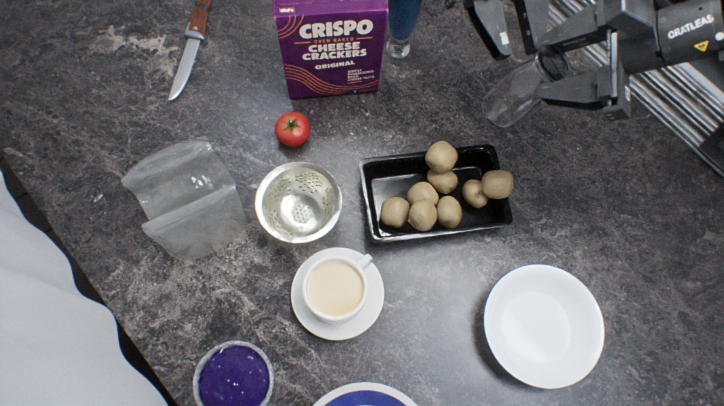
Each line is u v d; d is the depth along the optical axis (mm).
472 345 783
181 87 894
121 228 817
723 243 857
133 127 876
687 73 942
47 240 783
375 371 764
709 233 862
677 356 792
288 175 818
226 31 948
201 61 925
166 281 793
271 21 960
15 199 1618
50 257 740
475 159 866
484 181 800
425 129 901
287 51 777
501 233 844
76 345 623
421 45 958
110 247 806
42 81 897
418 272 817
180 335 768
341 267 759
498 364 776
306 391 750
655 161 902
